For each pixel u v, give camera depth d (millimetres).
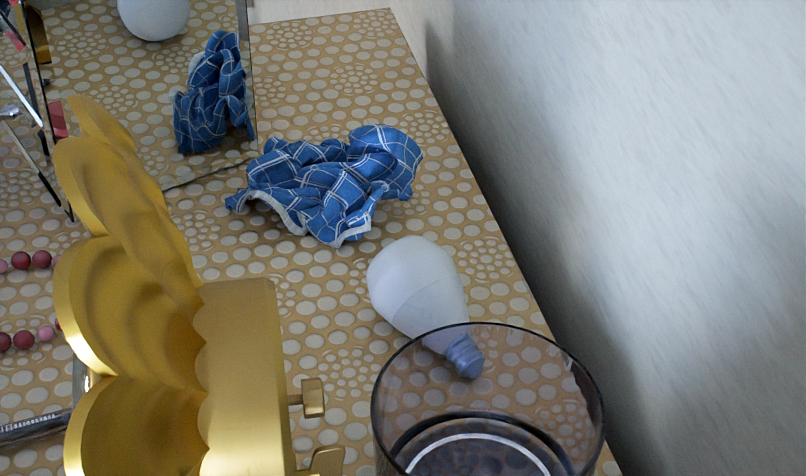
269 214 623
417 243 546
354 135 625
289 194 609
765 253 401
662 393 504
